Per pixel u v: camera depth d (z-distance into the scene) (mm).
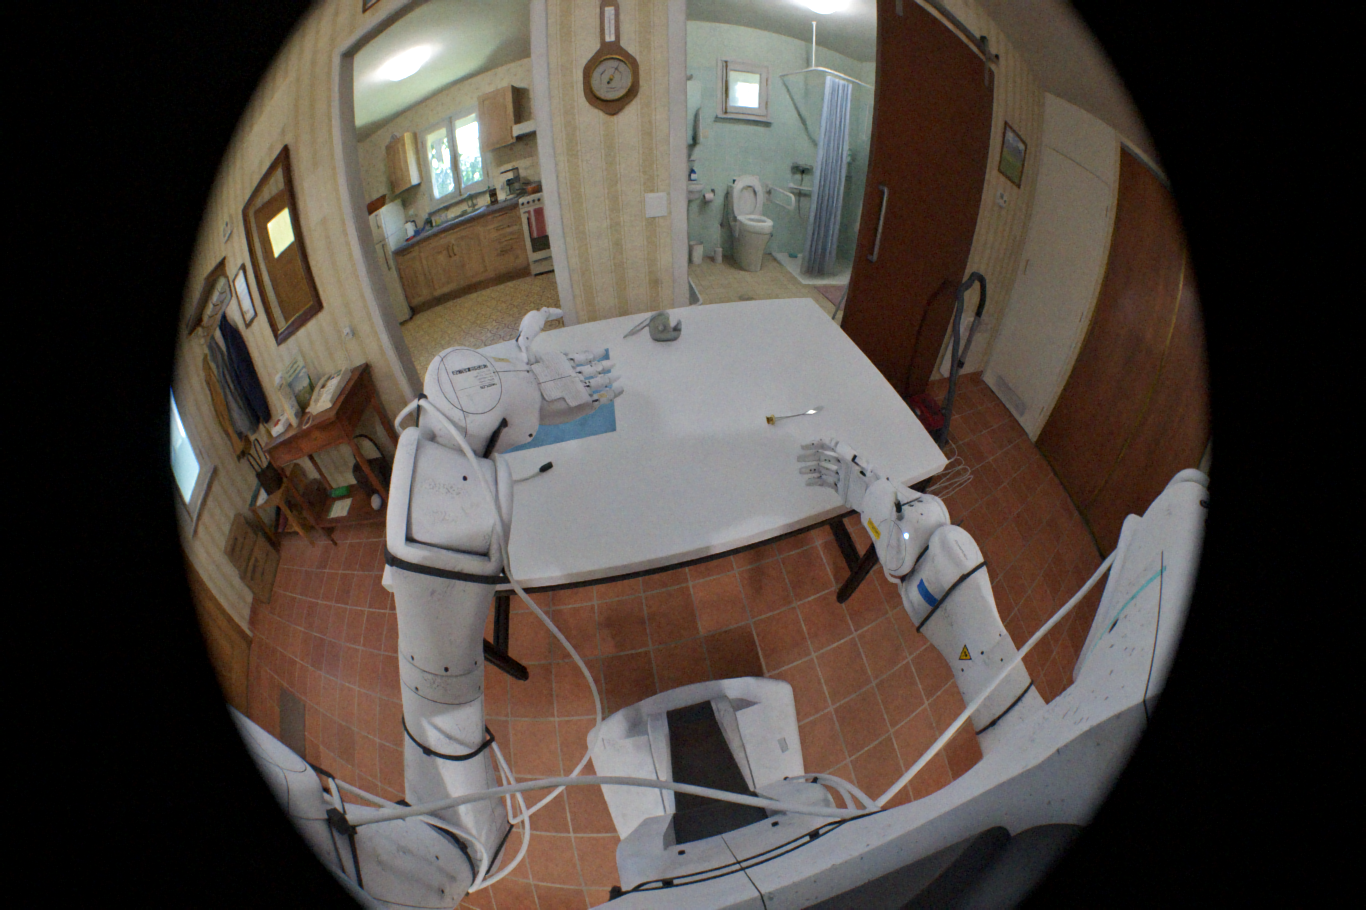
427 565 161
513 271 3510
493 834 138
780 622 1150
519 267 3453
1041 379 1568
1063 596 880
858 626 1104
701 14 1915
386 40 554
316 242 587
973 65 662
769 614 1175
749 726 629
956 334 1155
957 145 976
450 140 2578
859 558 1076
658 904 52
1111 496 853
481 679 190
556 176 909
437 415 186
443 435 207
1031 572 1060
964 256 1400
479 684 185
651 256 1184
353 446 871
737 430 741
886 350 1698
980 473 1565
